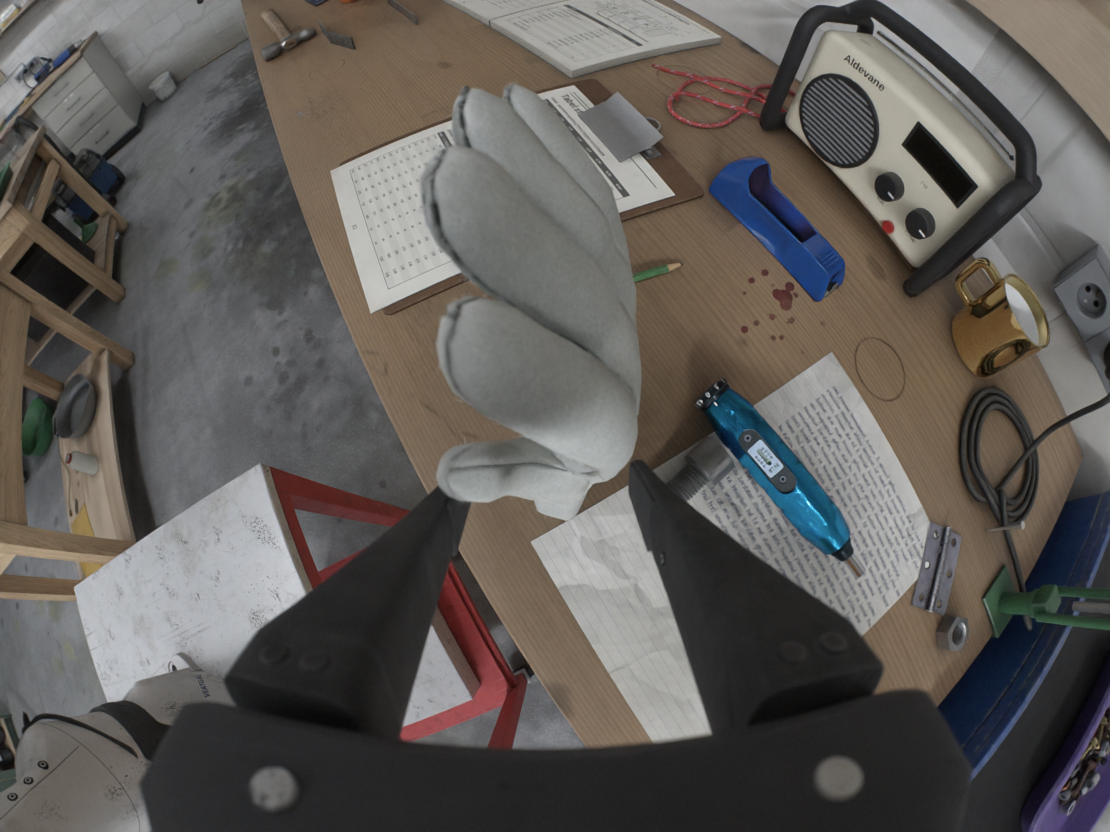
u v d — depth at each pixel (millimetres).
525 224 96
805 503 278
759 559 81
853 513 303
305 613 65
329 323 1372
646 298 358
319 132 439
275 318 1387
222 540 366
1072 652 196
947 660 260
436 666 792
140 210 1648
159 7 1468
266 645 55
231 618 344
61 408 1070
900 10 267
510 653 1088
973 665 283
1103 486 278
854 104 302
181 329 1397
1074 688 183
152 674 319
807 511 277
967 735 214
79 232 1676
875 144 309
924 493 305
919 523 298
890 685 260
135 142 1904
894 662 266
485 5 510
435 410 334
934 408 327
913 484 308
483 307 87
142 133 1929
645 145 395
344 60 495
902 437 320
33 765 86
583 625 288
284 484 418
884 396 331
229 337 1374
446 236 85
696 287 361
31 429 1257
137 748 179
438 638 809
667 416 330
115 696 304
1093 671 182
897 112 266
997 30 180
